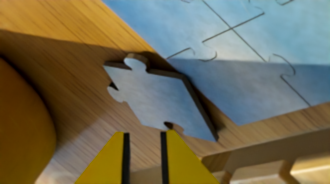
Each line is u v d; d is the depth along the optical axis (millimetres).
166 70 232
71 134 316
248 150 1016
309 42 181
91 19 230
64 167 356
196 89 232
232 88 217
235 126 239
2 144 278
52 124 306
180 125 250
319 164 393
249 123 233
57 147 338
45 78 283
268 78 203
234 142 248
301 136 1018
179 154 204
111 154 205
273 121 225
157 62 231
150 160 296
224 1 185
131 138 288
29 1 240
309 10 172
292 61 191
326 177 395
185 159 201
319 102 200
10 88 280
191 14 197
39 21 248
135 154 299
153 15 206
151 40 218
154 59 230
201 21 197
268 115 219
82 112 291
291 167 428
